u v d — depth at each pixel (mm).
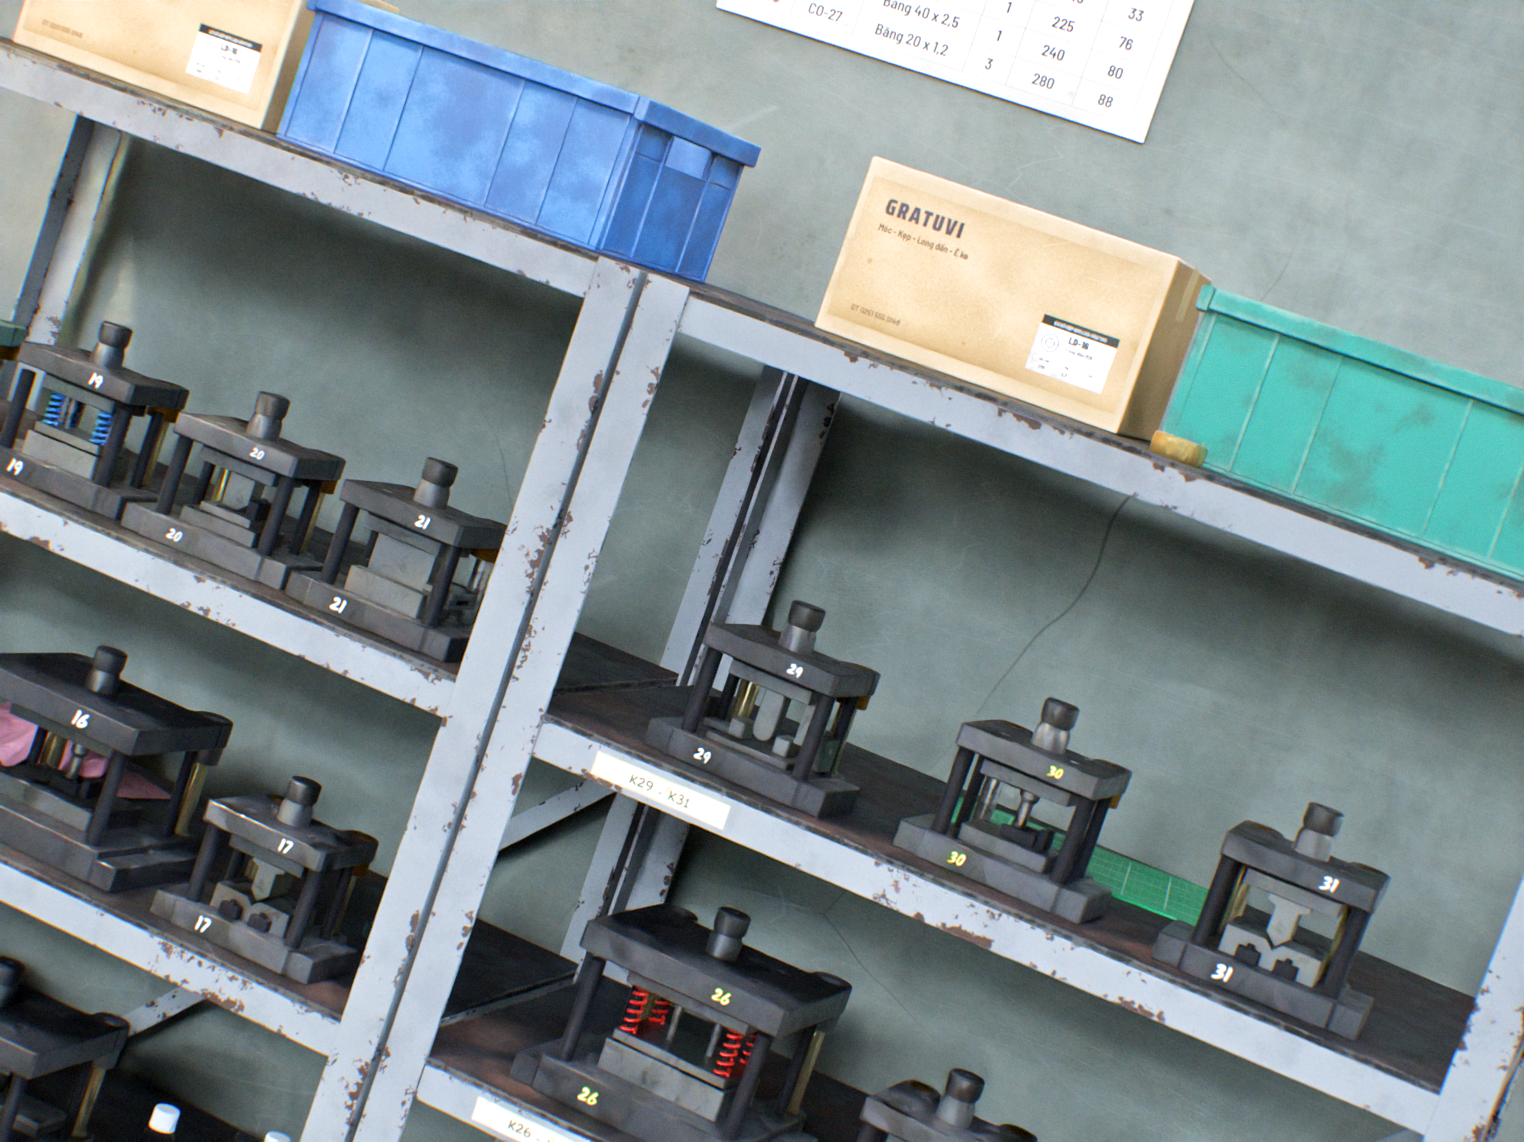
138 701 3396
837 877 2926
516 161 3203
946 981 3574
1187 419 2953
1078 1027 3516
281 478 3225
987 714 3560
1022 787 2946
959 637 3574
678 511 3703
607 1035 3245
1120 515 3507
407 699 3094
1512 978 2694
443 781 3072
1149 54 3497
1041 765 2913
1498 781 3351
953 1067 3569
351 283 3868
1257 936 2849
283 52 3387
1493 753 3353
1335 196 3424
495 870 3784
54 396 3357
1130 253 3037
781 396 3539
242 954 3202
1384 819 3395
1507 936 2696
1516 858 3343
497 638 3052
